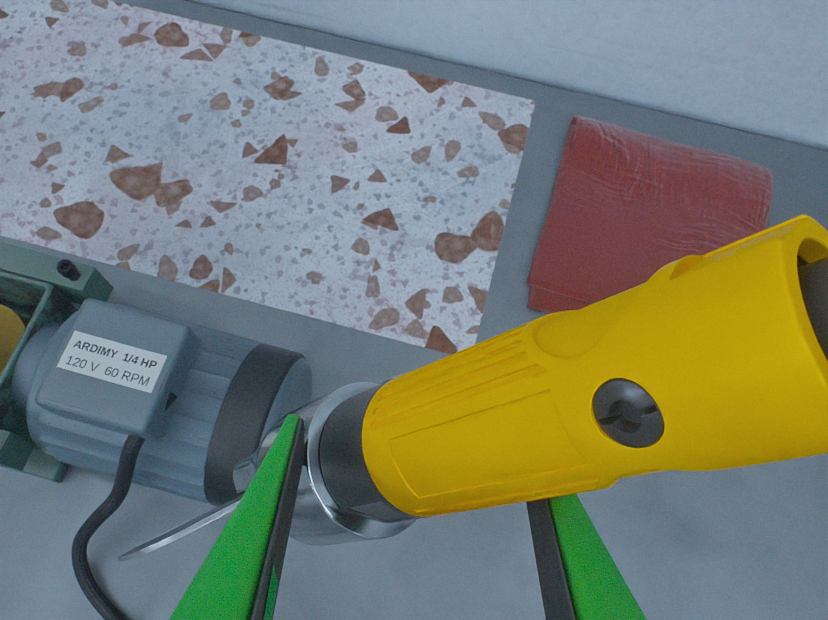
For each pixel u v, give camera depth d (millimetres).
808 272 108
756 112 552
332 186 521
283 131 539
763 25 479
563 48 544
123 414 327
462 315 483
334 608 406
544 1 509
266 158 529
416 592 411
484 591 413
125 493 362
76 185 513
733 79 528
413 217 513
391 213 514
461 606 409
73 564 397
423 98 557
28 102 541
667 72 539
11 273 397
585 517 160
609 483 135
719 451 114
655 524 432
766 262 103
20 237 494
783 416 103
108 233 498
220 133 536
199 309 478
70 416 337
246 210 510
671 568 422
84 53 563
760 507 439
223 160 527
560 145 545
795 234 109
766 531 433
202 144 532
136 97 547
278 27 582
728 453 114
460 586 413
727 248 126
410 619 405
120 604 402
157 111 542
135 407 329
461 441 151
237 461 352
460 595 411
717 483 444
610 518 432
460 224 512
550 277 490
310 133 540
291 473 170
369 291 488
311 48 574
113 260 490
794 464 451
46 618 398
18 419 394
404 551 420
